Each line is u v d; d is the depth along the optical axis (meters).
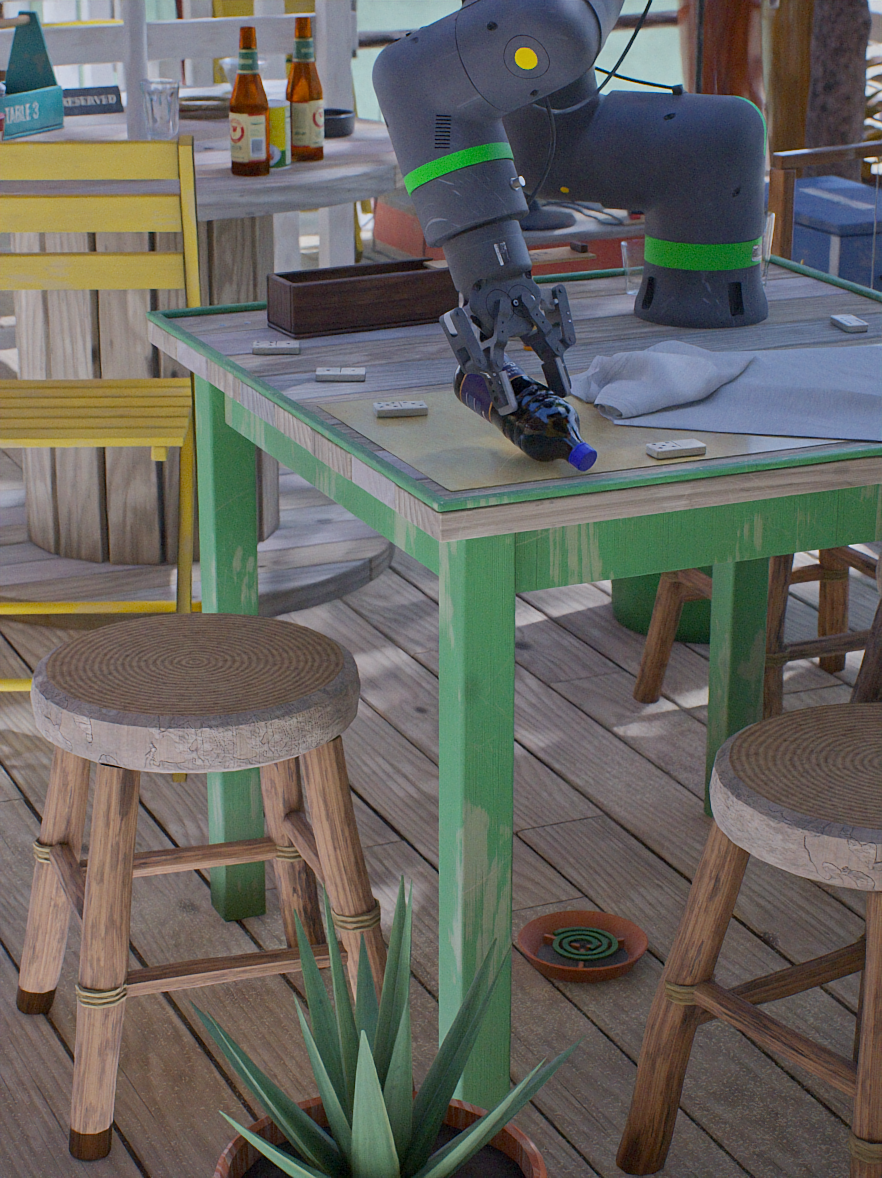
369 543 4.418
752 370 2.614
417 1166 2.112
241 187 3.894
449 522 2.229
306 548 4.391
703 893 2.470
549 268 6.623
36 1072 2.774
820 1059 2.362
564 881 3.232
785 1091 2.734
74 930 3.098
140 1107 2.702
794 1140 2.639
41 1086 2.745
